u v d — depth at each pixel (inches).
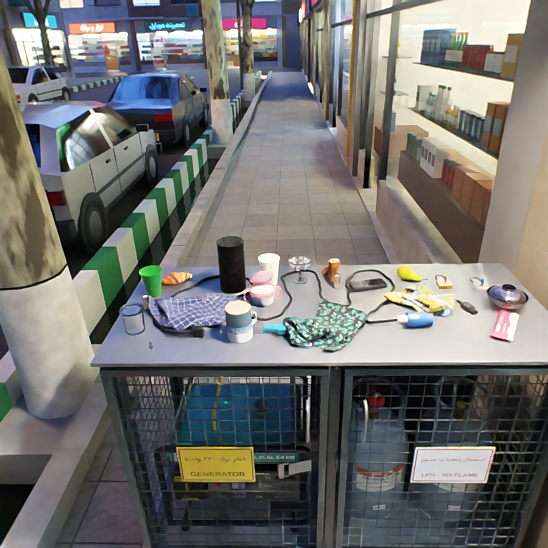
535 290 68.98
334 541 72.60
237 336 56.15
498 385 81.78
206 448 59.73
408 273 68.69
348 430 57.80
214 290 68.72
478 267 73.22
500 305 60.66
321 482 62.38
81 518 81.53
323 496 63.69
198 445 66.79
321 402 55.77
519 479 65.62
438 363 52.50
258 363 53.16
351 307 63.39
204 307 62.76
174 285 70.47
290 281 70.64
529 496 63.13
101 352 55.67
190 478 62.47
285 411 73.80
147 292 66.96
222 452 60.00
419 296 61.90
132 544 77.13
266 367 54.05
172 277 70.11
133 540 77.67
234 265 65.18
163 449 60.71
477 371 52.99
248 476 62.00
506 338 55.11
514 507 66.81
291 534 68.65
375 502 71.65
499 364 52.35
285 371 53.71
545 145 65.77
